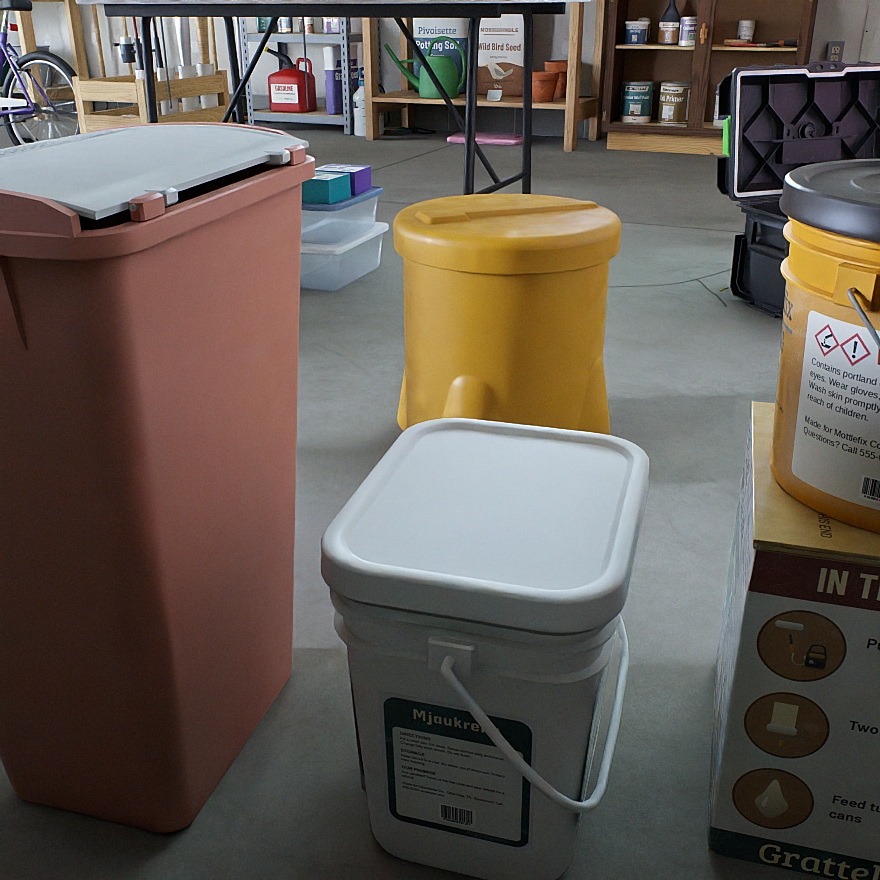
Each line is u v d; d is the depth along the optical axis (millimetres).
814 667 766
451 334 1454
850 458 733
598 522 789
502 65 5107
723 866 860
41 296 644
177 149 796
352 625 764
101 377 665
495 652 725
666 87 4714
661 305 2419
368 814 917
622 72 4947
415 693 767
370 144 5089
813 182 747
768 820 839
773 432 828
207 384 782
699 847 879
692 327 2257
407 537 769
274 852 876
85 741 858
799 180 733
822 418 743
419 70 5294
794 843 841
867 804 804
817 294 711
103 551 740
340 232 2519
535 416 1488
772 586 749
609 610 697
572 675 722
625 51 4923
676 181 4033
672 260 2830
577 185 3958
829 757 795
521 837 806
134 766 854
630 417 1777
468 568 727
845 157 2566
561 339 1450
